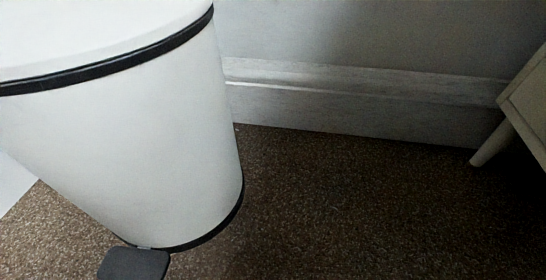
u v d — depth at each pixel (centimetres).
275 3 39.5
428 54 41.5
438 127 50.4
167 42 17.4
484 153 45.7
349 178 48.5
